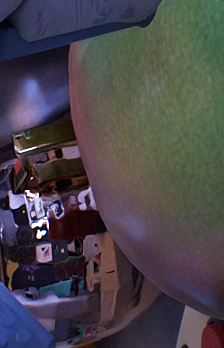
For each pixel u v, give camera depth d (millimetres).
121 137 158
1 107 356
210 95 138
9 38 77
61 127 291
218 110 138
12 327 131
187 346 281
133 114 153
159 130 148
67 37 87
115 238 185
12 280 297
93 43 161
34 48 82
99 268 303
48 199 300
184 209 153
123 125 156
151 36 144
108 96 159
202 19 135
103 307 311
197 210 151
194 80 139
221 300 168
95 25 91
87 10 86
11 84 354
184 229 156
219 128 139
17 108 355
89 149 174
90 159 176
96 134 167
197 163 145
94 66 161
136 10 95
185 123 143
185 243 159
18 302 136
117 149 161
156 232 163
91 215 303
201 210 150
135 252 177
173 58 141
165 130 147
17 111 355
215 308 174
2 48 77
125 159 160
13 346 128
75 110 179
